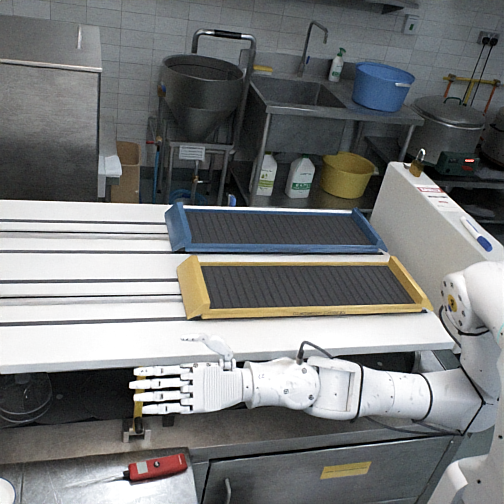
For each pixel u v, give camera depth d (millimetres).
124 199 3205
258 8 3442
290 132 3244
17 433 1115
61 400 1220
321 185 3803
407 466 1427
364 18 3642
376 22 3677
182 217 1408
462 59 3988
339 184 3678
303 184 3563
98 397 1244
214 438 1188
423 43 3844
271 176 3487
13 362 993
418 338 1256
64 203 1479
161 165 3650
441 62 3960
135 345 1082
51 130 1583
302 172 3506
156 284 1255
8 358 999
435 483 1525
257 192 3542
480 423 1019
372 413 960
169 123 3506
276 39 3578
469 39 3913
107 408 1223
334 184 3696
